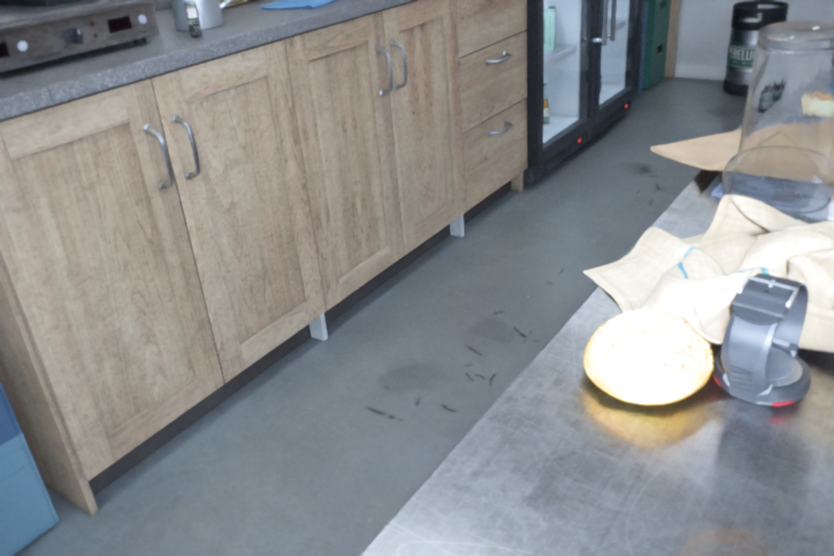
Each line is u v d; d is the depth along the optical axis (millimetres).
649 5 4161
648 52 4277
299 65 1870
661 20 4296
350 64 2043
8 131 1311
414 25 2235
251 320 1933
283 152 1889
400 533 362
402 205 2386
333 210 2116
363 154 2175
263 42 1743
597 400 440
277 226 1939
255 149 1818
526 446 410
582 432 416
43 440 1625
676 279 489
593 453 401
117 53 1585
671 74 4596
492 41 2637
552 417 430
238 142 1768
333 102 2018
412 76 2295
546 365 475
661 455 396
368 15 2050
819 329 440
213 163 1719
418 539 358
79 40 1493
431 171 2501
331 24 1954
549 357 483
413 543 356
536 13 2790
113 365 1608
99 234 1513
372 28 2076
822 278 478
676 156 772
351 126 2103
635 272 565
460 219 2763
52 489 1737
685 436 407
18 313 1418
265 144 1842
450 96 2485
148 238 1614
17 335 1447
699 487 374
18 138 1328
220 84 1677
